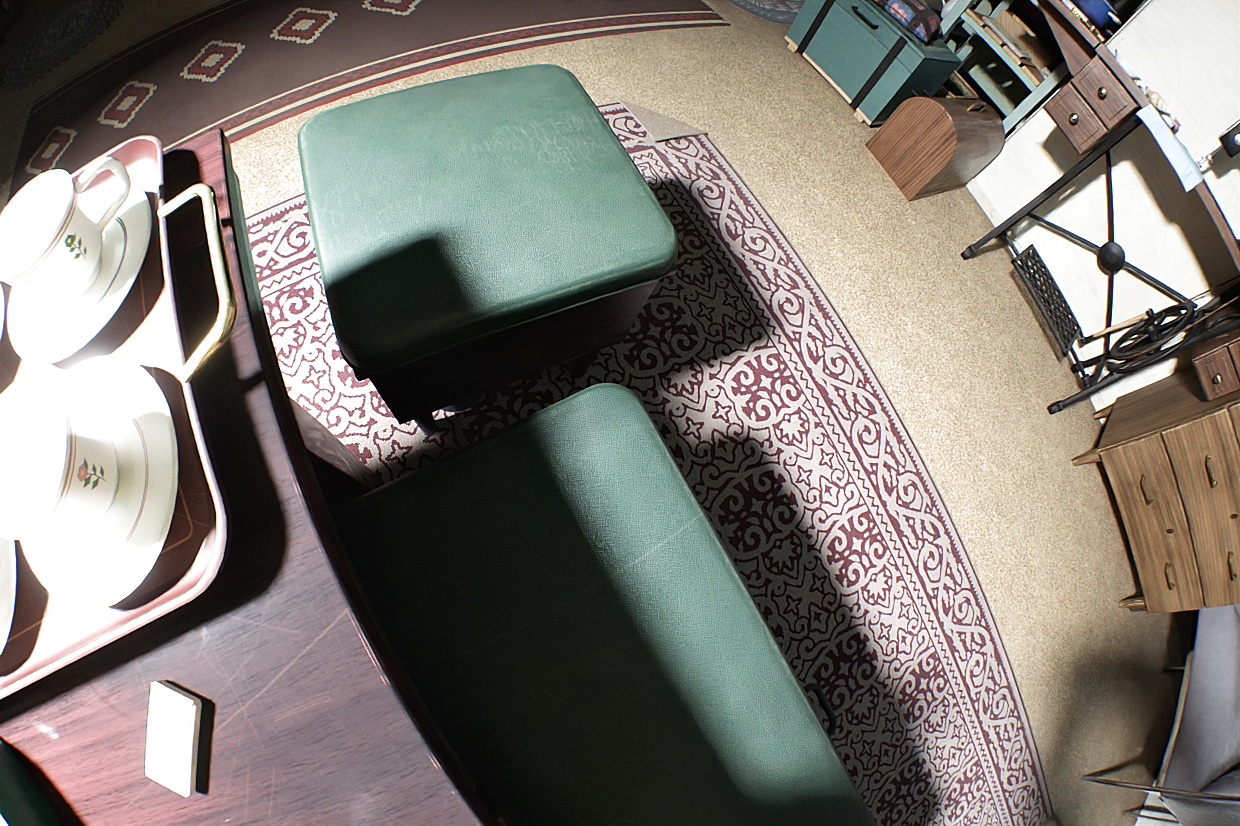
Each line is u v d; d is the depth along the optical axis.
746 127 1.218
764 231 1.079
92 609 0.127
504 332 0.495
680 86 1.222
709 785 0.312
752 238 1.062
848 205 1.204
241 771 0.128
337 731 0.146
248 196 0.843
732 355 0.943
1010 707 0.809
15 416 0.105
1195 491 0.711
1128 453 0.912
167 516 0.140
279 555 0.164
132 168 0.192
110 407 0.150
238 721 0.136
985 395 1.101
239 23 1.014
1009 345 1.204
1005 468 1.038
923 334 1.108
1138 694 0.918
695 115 1.186
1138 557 0.912
